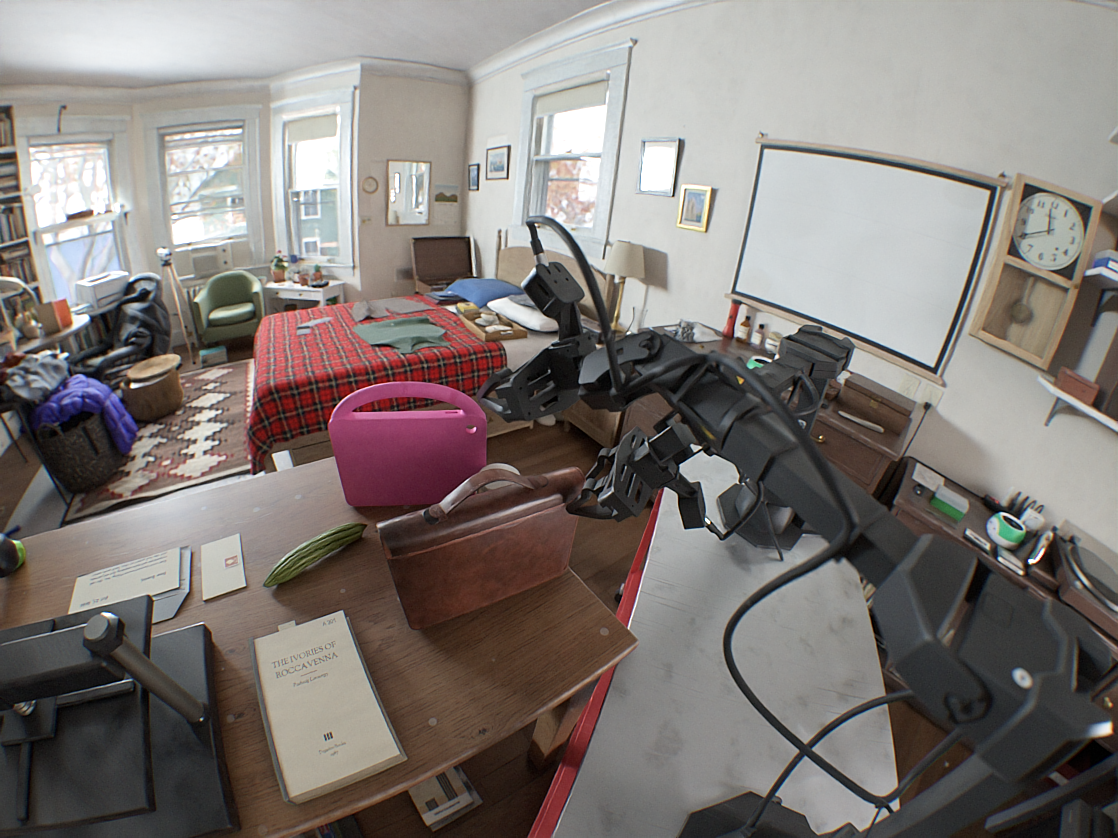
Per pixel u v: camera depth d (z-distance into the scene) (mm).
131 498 1372
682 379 286
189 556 479
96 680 162
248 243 3279
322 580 511
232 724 296
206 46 1583
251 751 278
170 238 2742
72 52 895
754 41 1200
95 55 1063
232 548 519
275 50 1971
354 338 2006
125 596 373
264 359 1679
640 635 529
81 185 1775
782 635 521
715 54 1368
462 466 664
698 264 1836
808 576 630
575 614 521
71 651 157
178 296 3011
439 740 345
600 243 2297
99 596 353
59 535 412
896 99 871
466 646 460
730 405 254
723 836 255
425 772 310
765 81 1247
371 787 283
